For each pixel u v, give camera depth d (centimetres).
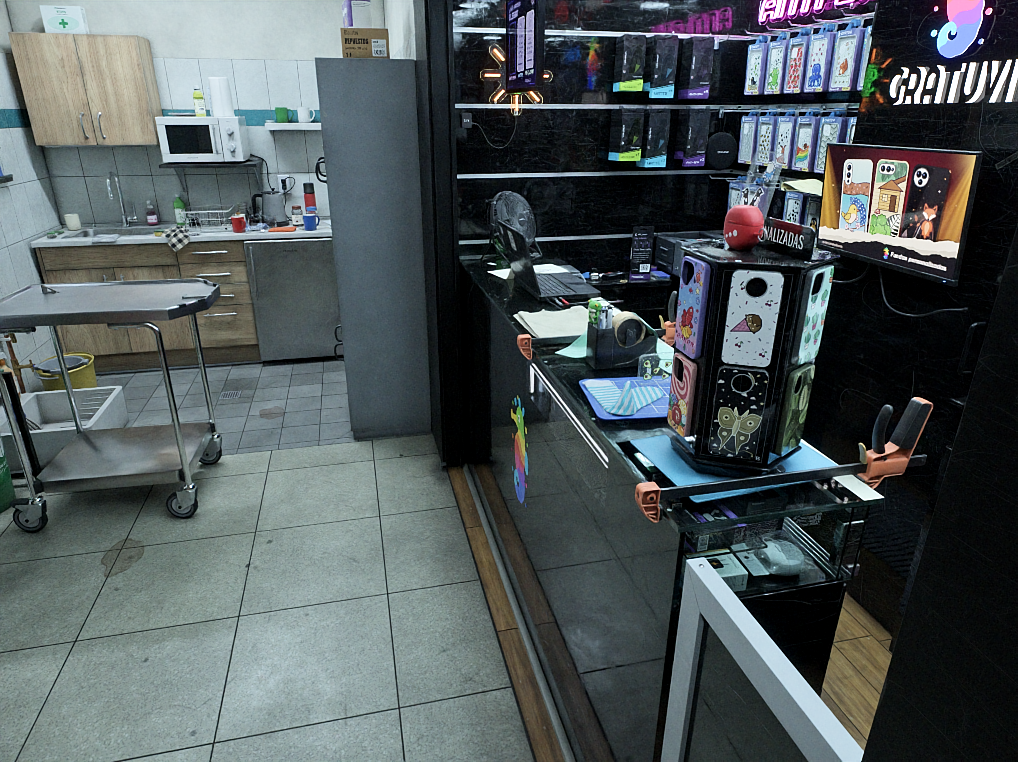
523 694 193.9
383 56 286.2
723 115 307.8
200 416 370.6
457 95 278.1
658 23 286.0
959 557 39.8
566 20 277.1
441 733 181.7
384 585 238.5
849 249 209.6
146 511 282.4
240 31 416.2
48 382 361.2
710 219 325.9
